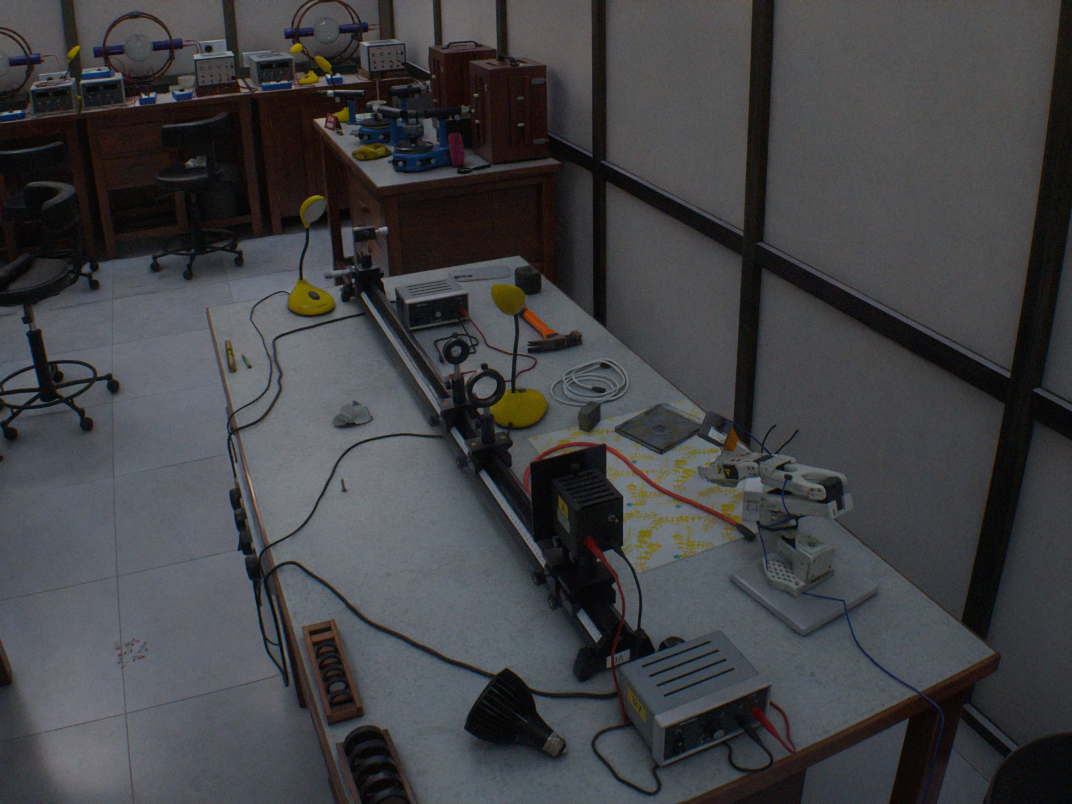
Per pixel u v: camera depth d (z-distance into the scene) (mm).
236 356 2208
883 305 2332
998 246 1972
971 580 2130
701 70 2935
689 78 3006
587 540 1254
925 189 2147
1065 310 1831
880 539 2465
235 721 2208
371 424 1923
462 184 3681
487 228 3854
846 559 1507
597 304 3846
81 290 4859
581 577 1325
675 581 1466
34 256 4978
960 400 2136
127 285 4930
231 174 6051
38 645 2406
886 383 2366
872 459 2456
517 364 2180
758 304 2840
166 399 3768
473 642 1337
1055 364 1871
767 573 1433
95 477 3214
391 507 1653
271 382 2089
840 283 2471
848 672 1268
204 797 1981
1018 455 1959
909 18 2106
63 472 3233
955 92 2017
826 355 2578
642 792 1083
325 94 4189
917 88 2120
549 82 4016
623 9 3329
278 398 2020
